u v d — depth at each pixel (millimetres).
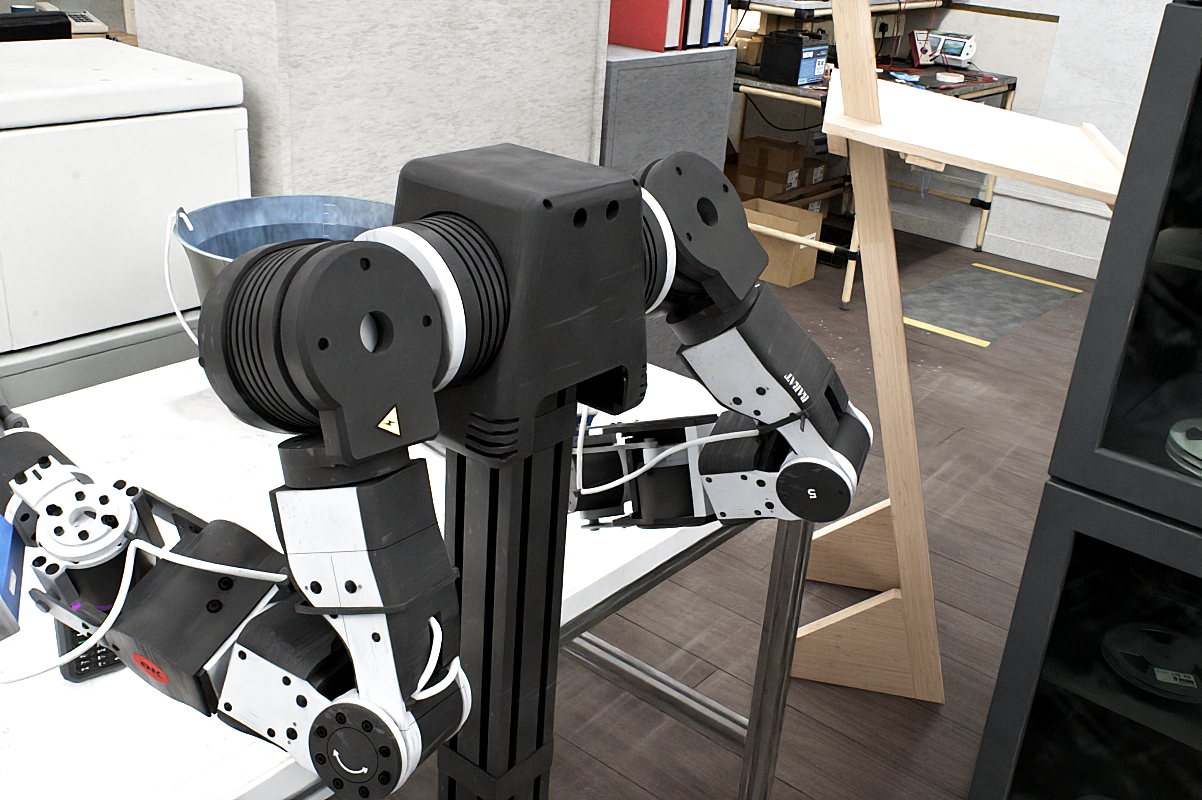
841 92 2116
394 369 624
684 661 2363
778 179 5235
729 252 843
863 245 1991
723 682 2311
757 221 4589
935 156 1818
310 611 641
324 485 624
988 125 2126
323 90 1956
